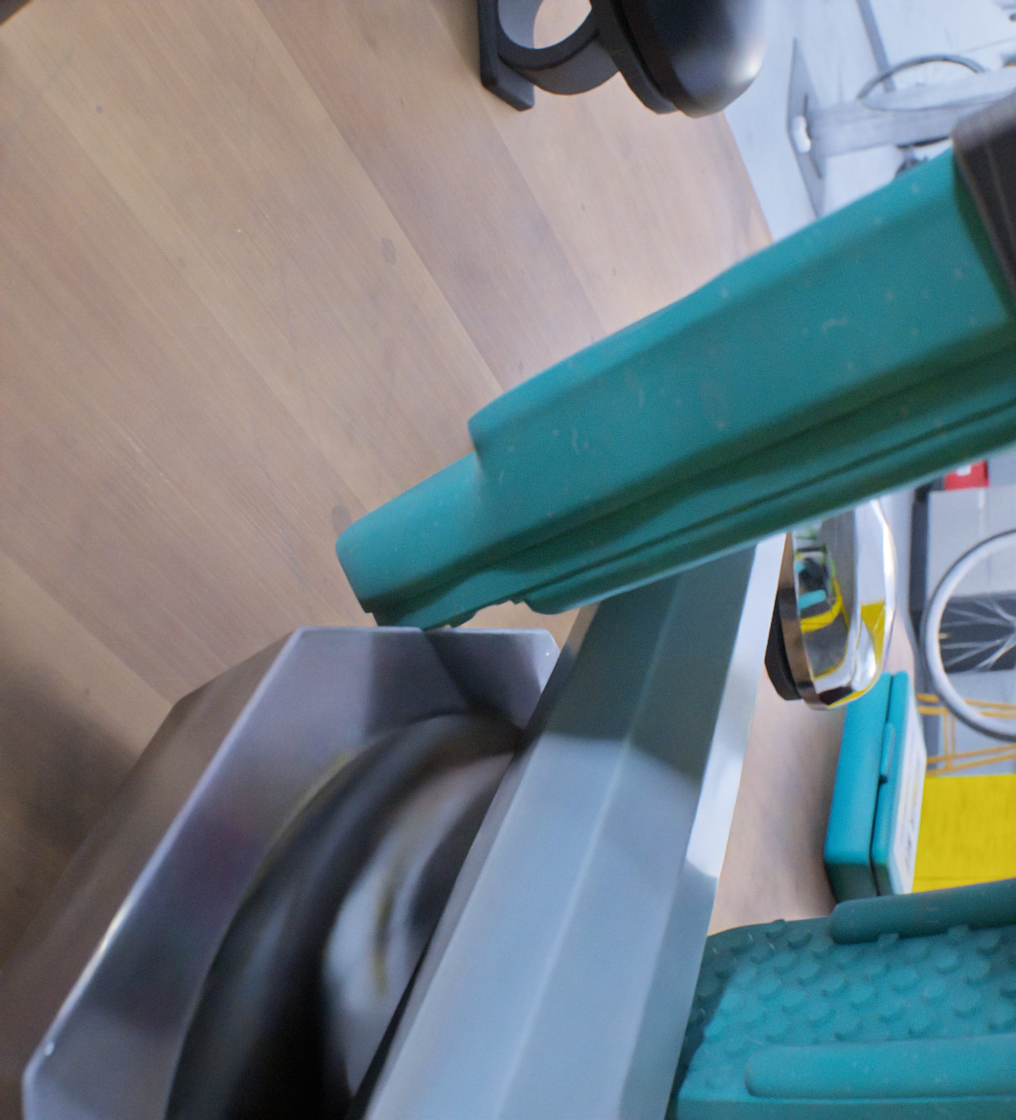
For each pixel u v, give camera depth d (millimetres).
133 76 122
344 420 155
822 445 68
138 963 66
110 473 117
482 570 90
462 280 186
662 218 273
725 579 104
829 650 208
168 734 88
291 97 148
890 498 4591
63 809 108
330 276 154
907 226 59
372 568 98
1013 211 53
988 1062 79
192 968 70
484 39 196
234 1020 91
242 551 135
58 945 70
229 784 76
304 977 103
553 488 81
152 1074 66
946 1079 81
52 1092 59
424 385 173
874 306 62
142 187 123
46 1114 58
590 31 185
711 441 72
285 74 147
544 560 86
